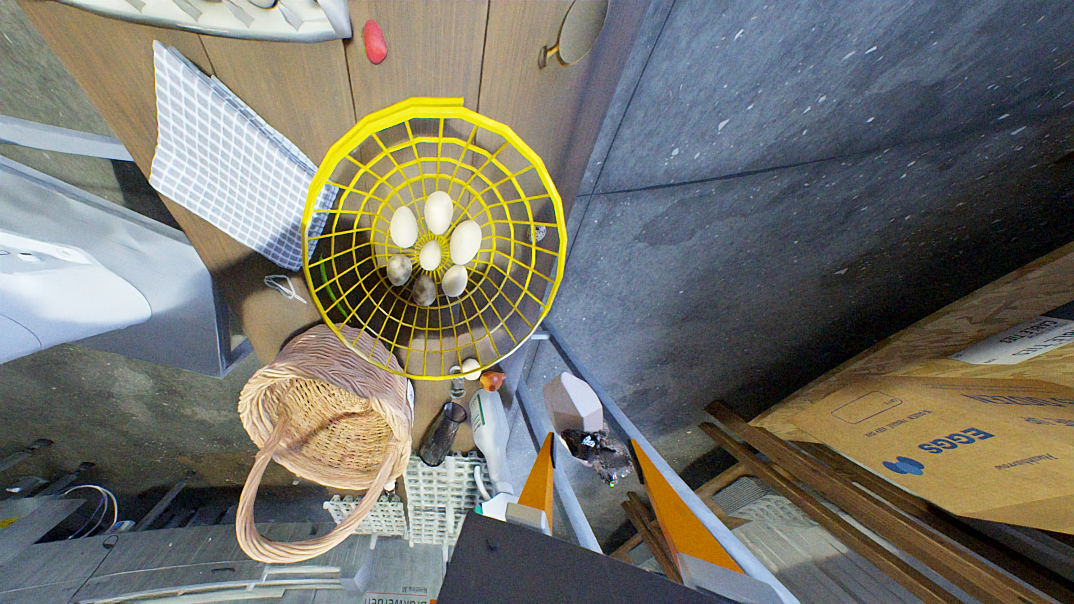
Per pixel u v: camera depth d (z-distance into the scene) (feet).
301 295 1.639
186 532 5.900
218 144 1.055
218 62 1.091
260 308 1.713
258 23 0.980
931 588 3.994
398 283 1.413
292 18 0.939
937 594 3.960
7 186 1.564
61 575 5.644
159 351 2.187
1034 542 4.361
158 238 1.640
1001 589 3.544
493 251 1.379
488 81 1.058
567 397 0.666
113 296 1.772
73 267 1.679
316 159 1.219
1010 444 3.541
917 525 3.855
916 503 4.736
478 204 1.286
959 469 3.731
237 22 0.985
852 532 4.346
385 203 1.271
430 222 1.216
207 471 8.150
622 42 1.016
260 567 5.277
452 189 1.253
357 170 1.231
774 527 6.135
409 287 1.565
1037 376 4.033
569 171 1.204
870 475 5.015
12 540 5.922
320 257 1.471
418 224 1.351
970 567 3.629
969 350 3.825
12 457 6.797
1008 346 3.691
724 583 0.381
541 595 0.385
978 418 3.633
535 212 1.298
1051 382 4.012
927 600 3.995
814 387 4.283
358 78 1.070
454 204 1.290
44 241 1.695
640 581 0.381
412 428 2.440
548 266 1.453
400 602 5.764
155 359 2.243
